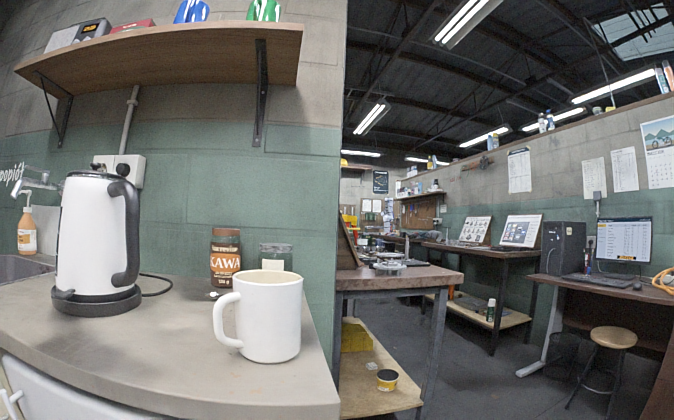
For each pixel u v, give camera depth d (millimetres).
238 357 260
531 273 1945
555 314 1380
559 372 1138
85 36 398
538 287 1839
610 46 1437
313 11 721
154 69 523
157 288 466
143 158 587
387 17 2927
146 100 604
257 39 469
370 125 3948
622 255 995
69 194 261
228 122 660
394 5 2695
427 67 3876
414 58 3575
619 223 1038
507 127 3425
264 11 460
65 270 243
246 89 671
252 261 661
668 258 710
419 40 3296
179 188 625
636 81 1297
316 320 687
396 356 1867
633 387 688
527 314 1909
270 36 464
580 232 1321
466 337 2135
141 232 596
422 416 929
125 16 574
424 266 1140
